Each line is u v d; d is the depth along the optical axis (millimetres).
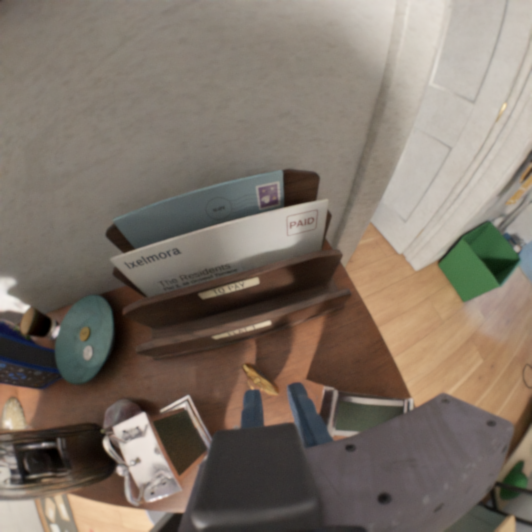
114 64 79
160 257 159
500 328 785
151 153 151
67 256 195
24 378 120
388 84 140
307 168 228
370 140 205
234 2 71
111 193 164
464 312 907
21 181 98
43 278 200
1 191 88
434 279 1069
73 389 168
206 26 82
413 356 826
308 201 211
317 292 230
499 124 357
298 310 170
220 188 161
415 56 108
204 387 184
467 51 289
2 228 112
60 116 85
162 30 74
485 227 971
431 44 94
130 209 189
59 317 232
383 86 147
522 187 420
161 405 170
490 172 481
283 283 199
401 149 218
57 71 58
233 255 184
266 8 79
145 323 190
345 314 222
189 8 67
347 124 187
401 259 1180
